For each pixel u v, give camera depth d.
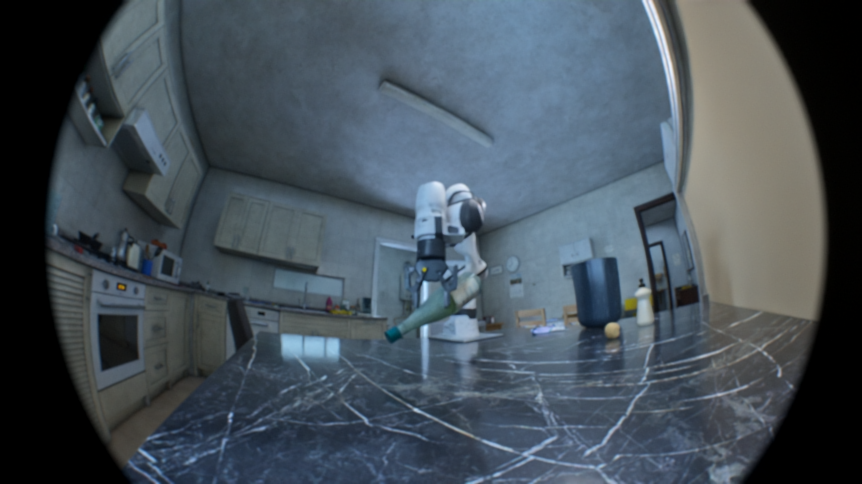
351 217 3.240
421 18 0.972
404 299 5.048
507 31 1.029
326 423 0.157
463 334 0.985
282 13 0.717
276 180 2.601
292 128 1.787
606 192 2.690
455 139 2.132
